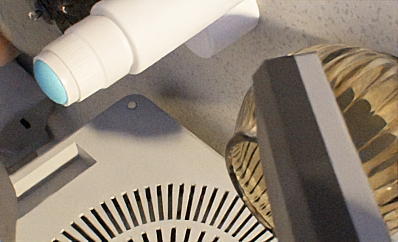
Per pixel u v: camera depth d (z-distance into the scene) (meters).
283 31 0.344
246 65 0.386
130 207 0.456
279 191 0.084
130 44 0.280
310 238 0.073
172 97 0.477
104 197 0.413
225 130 0.446
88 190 0.416
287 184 0.080
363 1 0.294
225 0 0.302
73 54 0.270
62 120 0.683
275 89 0.092
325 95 0.090
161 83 0.477
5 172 0.108
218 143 0.464
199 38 0.343
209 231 0.395
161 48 0.288
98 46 0.273
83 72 0.271
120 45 0.277
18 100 0.617
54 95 0.273
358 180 0.078
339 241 0.072
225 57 0.397
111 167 0.427
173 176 0.420
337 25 0.313
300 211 0.076
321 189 0.077
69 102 0.275
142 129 0.445
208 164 0.425
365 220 0.073
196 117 0.467
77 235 0.397
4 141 0.647
